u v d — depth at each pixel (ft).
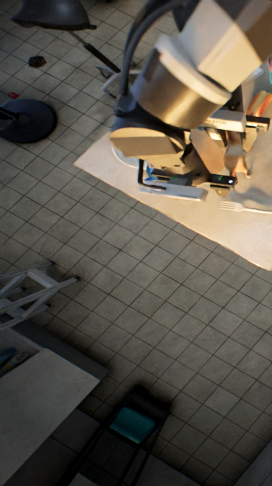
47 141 4.265
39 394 2.949
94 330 3.852
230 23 0.285
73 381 3.265
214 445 3.637
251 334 3.843
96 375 3.603
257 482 3.260
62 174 4.186
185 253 4.009
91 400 3.718
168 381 3.753
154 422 3.389
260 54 0.337
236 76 0.380
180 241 4.035
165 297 3.918
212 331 3.849
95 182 4.168
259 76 1.620
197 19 0.314
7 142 4.263
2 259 3.998
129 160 1.488
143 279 3.955
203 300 3.911
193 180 0.823
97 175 1.531
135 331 3.850
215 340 3.832
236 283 3.946
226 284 3.944
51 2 2.612
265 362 3.789
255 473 3.401
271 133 1.567
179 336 3.840
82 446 3.318
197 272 3.969
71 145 4.255
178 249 4.018
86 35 4.538
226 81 0.385
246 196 1.513
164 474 3.467
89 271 3.972
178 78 0.343
